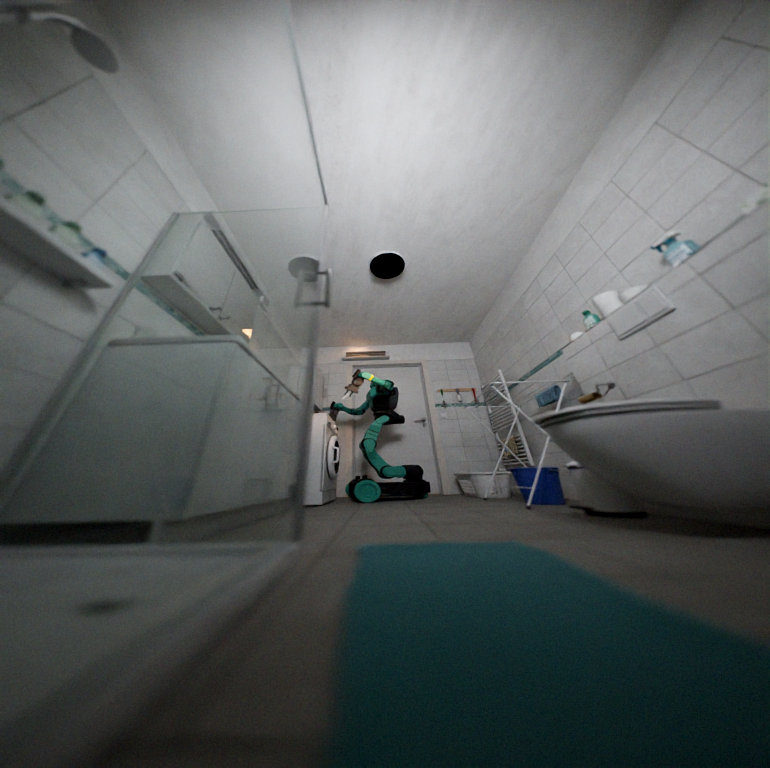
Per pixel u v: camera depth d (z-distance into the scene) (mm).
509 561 525
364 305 2857
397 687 214
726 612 326
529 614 323
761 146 875
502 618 316
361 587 404
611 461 762
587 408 782
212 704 210
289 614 348
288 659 260
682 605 346
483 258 2279
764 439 689
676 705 192
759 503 664
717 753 157
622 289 1387
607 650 254
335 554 622
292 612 353
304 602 381
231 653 271
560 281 1837
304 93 951
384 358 3538
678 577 440
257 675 240
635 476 737
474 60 1194
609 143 1423
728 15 941
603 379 1320
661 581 424
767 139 861
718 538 683
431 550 618
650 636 274
